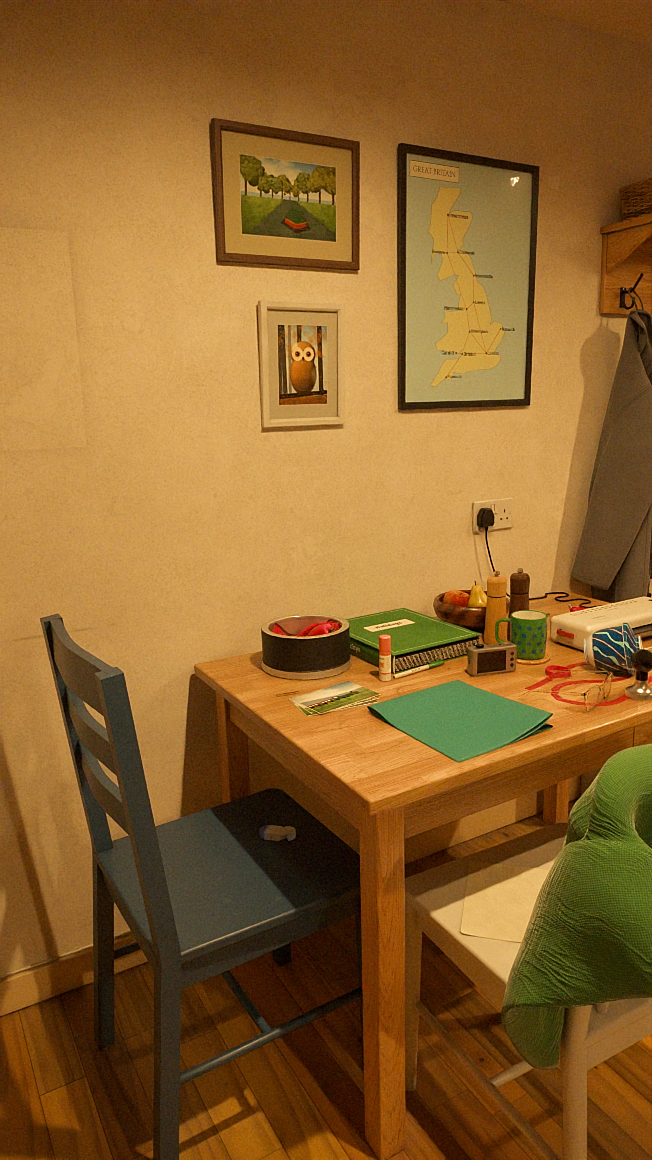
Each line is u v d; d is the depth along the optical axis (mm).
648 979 838
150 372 1643
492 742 1331
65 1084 1536
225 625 1835
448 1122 1433
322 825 1620
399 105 1824
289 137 1681
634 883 866
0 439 1519
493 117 1961
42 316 1518
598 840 906
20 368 1515
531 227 2060
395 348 1936
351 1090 1507
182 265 1637
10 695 1615
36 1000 1746
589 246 2200
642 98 2203
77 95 1479
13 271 1478
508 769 1291
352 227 1804
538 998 910
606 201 2202
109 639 1700
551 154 2074
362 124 1785
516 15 1942
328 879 1434
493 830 2411
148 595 1727
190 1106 1481
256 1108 1473
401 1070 1341
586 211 2171
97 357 1584
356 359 1886
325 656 1664
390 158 1837
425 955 1873
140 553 1701
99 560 1659
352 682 1641
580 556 2323
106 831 1542
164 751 1813
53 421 1563
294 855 1514
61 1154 1389
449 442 2072
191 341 1675
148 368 1639
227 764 1781
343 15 1716
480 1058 1572
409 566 2078
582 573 2318
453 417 2064
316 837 1575
